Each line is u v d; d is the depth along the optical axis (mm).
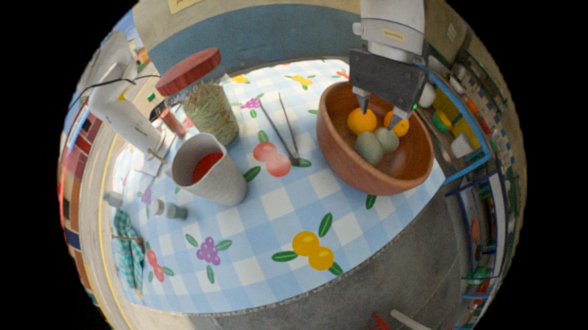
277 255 218
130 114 157
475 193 961
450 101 1116
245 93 371
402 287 696
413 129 234
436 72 545
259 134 307
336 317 658
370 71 115
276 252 220
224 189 171
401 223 231
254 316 666
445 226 854
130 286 118
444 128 867
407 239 858
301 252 220
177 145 305
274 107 341
